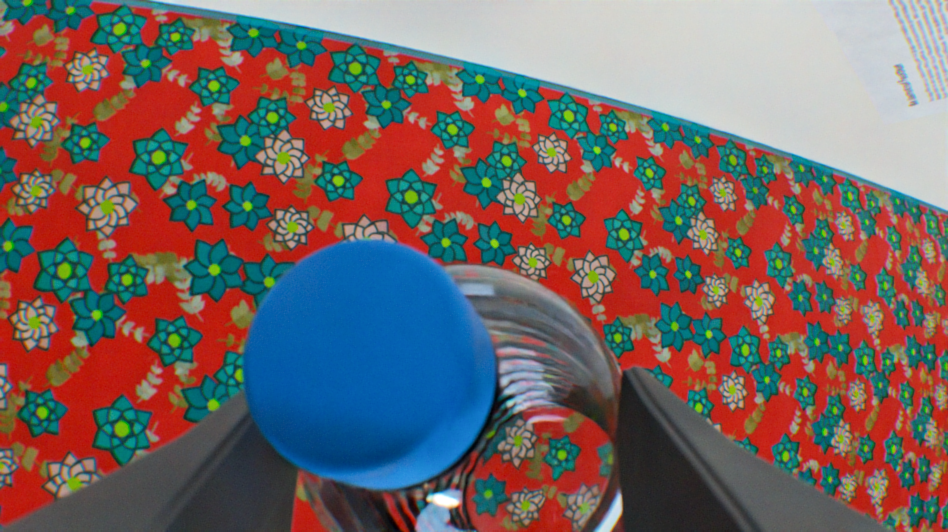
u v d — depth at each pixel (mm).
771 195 443
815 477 407
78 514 54
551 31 344
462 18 337
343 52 350
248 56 330
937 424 471
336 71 346
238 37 331
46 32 293
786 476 65
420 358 72
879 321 463
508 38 352
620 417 100
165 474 64
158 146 304
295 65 339
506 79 383
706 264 407
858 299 457
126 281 287
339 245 80
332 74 345
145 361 283
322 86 342
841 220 468
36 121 284
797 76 364
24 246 271
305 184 327
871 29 309
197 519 62
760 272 423
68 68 294
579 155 390
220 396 292
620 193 394
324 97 341
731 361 399
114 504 57
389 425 71
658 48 352
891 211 498
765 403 402
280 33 340
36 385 261
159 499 59
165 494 60
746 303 413
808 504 60
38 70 288
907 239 500
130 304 285
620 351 371
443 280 75
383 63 357
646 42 348
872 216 485
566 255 372
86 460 263
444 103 365
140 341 284
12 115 279
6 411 254
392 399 72
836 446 419
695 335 392
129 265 289
